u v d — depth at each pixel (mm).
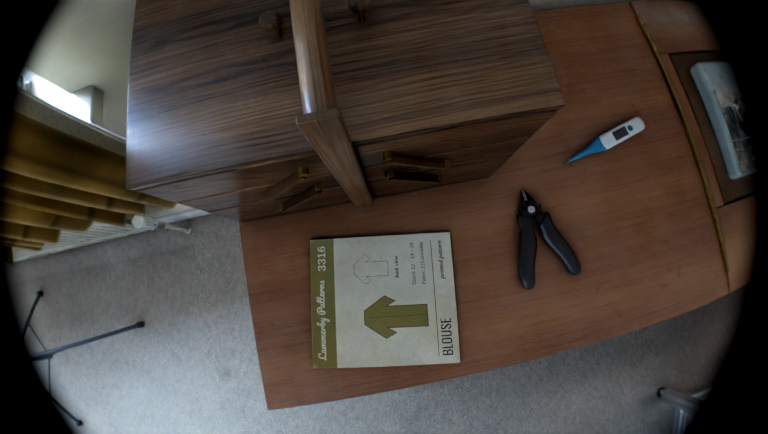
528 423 1025
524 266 376
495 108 218
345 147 194
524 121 236
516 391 1046
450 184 409
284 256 404
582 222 392
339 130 170
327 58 172
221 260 1177
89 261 1205
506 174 407
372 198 381
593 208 394
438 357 369
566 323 373
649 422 991
